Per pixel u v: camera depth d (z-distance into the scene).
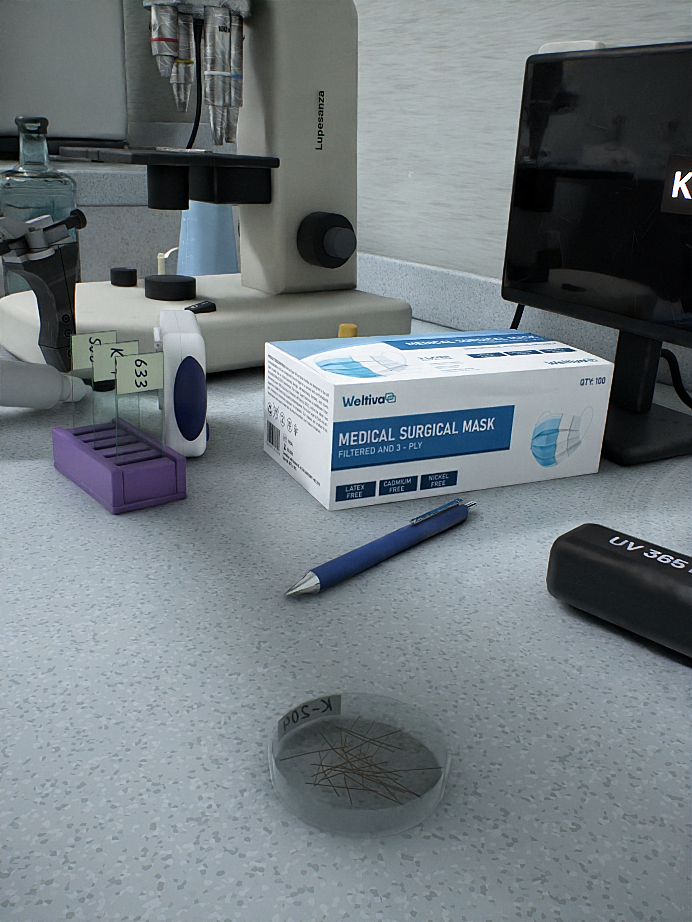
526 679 0.319
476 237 0.916
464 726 0.291
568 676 0.322
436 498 0.479
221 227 0.938
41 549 0.399
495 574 0.396
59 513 0.437
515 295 0.675
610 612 0.345
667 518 0.468
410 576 0.391
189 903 0.219
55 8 1.135
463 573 0.396
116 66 1.206
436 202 0.952
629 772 0.273
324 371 0.452
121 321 0.645
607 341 0.779
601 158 0.583
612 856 0.240
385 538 0.405
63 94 1.173
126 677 0.308
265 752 0.274
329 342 0.520
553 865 0.236
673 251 0.543
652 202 0.552
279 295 0.785
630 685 0.318
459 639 0.342
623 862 0.238
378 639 0.340
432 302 0.945
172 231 1.078
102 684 0.304
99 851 0.233
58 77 1.163
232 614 0.352
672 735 0.292
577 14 0.775
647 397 0.611
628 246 0.573
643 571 0.334
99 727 0.282
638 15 0.731
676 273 0.544
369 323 0.765
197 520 0.437
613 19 0.749
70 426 0.566
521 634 0.348
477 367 0.478
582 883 0.231
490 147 0.880
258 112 0.744
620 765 0.276
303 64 0.727
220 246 0.942
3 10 1.098
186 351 0.487
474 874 0.232
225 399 0.641
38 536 0.411
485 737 0.286
